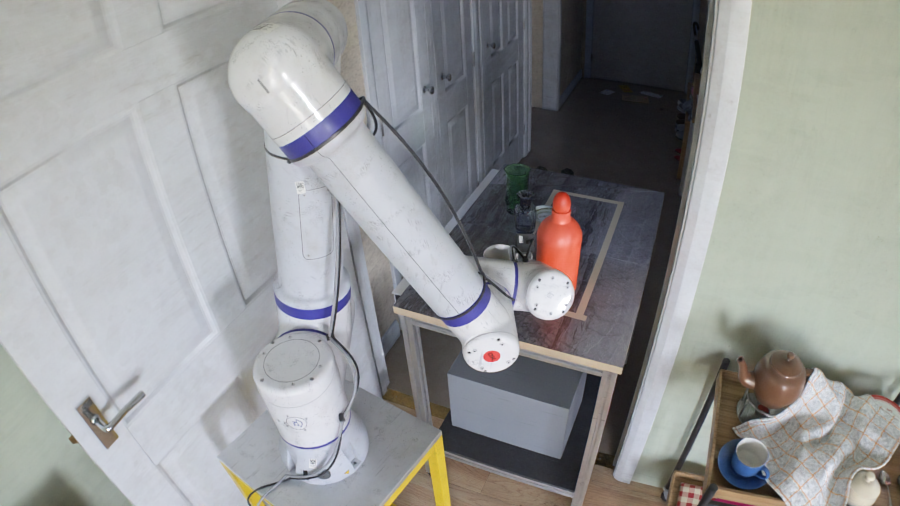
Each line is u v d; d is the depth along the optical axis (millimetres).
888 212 922
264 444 1131
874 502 907
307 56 626
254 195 1254
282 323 1061
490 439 1772
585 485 1541
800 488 957
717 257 1190
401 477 1058
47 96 700
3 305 702
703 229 1151
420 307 1391
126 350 983
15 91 654
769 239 1102
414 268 813
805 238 1056
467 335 902
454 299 853
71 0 688
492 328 899
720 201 1109
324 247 956
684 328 1330
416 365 1529
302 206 887
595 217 1681
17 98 654
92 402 903
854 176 922
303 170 848
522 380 1620
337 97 663
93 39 751
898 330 1050
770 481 1012
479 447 1749
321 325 1040
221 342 1249
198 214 1100
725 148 1021
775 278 1147
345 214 1691
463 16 2458
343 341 1076
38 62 671
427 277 824
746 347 1294
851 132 878
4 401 816
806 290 1123
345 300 1059
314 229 922
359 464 1076
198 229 1110
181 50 937
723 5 859
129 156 899
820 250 1052
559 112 4605
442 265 821
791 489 966
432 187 2556
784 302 1170
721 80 945
